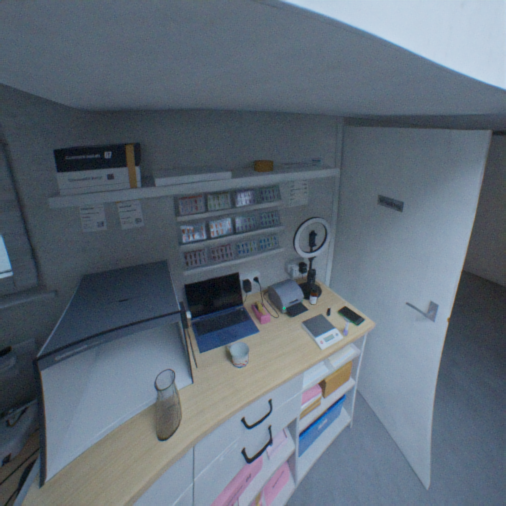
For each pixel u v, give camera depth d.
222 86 0.520
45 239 0.877
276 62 0.329
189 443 0.691
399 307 1.223
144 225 1.074
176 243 1.167
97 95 0.528
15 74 0.339
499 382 1.677
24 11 0.171
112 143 0.943
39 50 0.241
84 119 0.872
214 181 0.959
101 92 0.494
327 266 1.740
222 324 1.161
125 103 0.717
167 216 1.122
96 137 0.907
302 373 0.952
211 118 1.139
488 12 0.314
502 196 2.574
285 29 0.210
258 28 0.208
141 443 0.698
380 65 0.311
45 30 0.196
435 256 1.028
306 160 1.465
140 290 0.854
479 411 1.509
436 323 1.032
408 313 1.169
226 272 1.341
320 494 1.165
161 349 0.986
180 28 0.201
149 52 0.260
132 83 0.427
